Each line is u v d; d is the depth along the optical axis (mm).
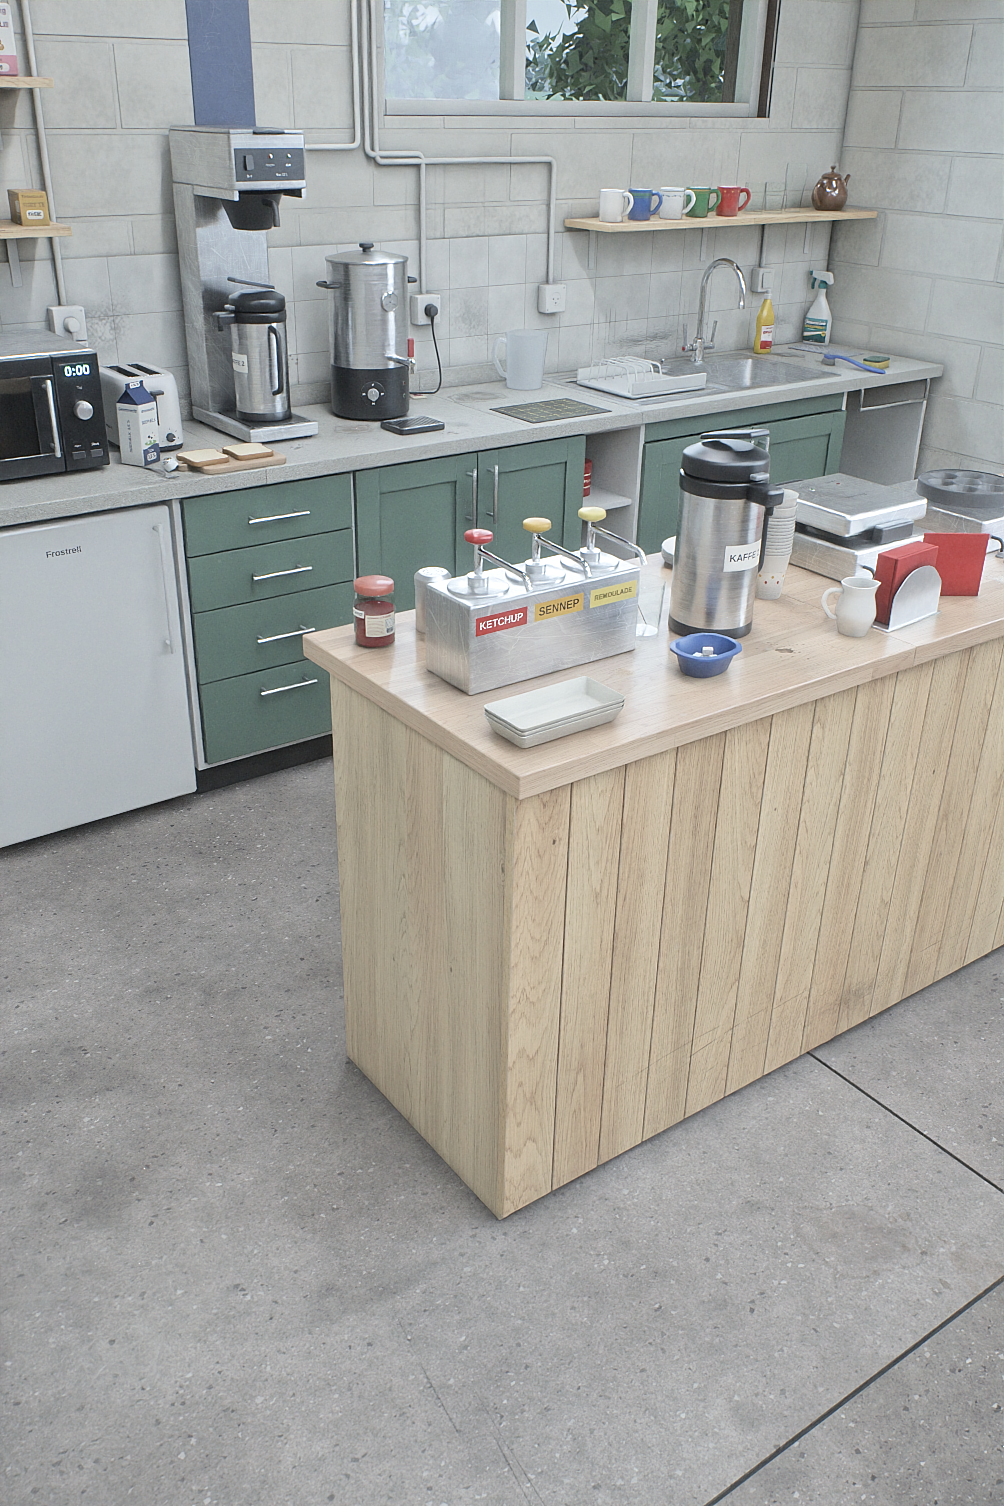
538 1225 2266
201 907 3130
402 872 2236
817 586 2543
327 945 2998
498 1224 2266
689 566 2236
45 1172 2359
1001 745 2631
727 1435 1915
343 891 2461
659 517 4190
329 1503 1814
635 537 4176
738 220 4371
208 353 3549
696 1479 1854
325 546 3485
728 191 4383
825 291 4957
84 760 3321
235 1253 2201
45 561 3064
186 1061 2634
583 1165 2323
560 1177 2295
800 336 5088
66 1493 1821
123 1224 2254
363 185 3798
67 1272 2161
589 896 2045
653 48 4270
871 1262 2205
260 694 3543
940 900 2730
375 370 3684
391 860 2259
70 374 3083
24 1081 2573
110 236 3437
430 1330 2070
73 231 3378
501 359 4305
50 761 3267
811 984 2551
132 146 3384
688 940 2248
